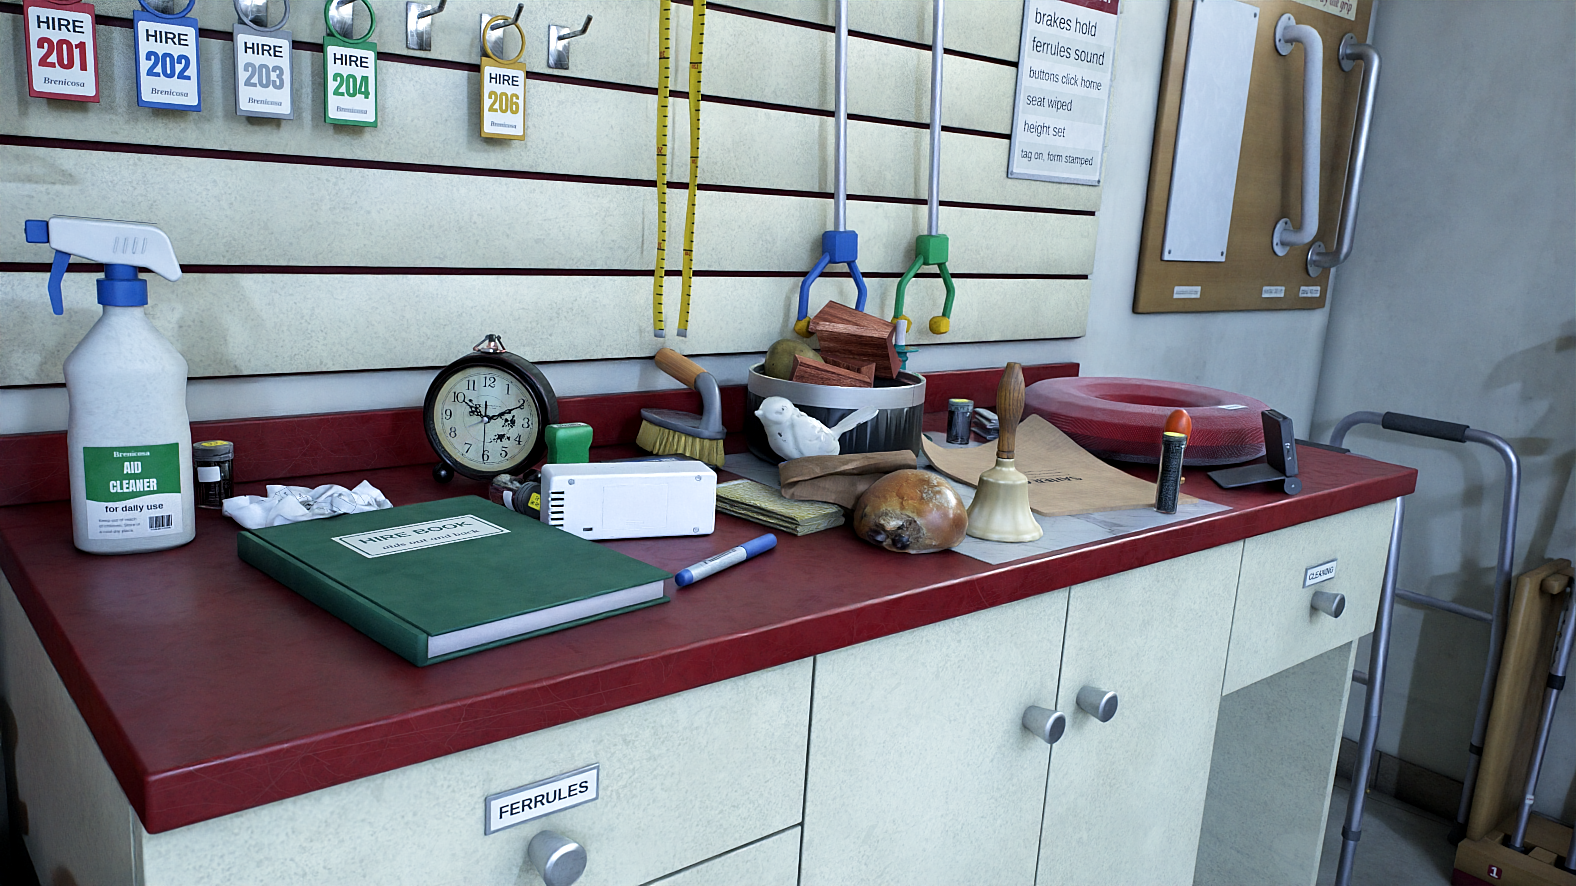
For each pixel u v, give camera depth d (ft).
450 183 3.827
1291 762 5.541
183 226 3.344
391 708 2.164
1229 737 5.775
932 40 4.963
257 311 3.519
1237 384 7.560
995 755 3.517
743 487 3.722
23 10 2.930
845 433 4.122
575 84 4.082
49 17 2.965
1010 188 5.630
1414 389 7.805
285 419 3.656
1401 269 7.802
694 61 4.202
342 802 2.174
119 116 3.188
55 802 2.654
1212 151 6.678
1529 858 6.876
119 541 2.878
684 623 2.684
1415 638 7.940
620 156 4.216
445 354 3.934
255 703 2.149
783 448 3.862
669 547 3.246
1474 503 7.587
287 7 3.316
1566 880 6.663
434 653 2.383
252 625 2.510
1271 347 7.754
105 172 3.193
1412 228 7.727
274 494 3.351
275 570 2.778
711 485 3.343
